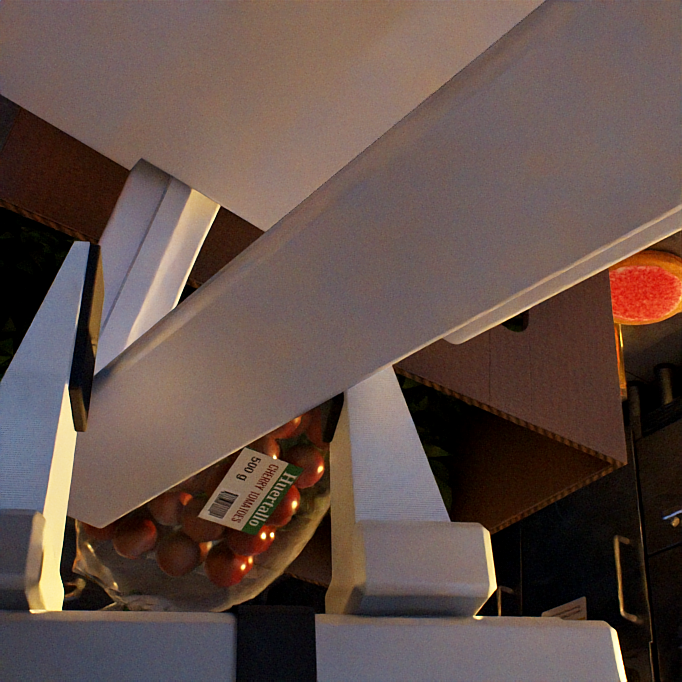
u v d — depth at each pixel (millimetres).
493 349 556
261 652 124
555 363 580
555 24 95
